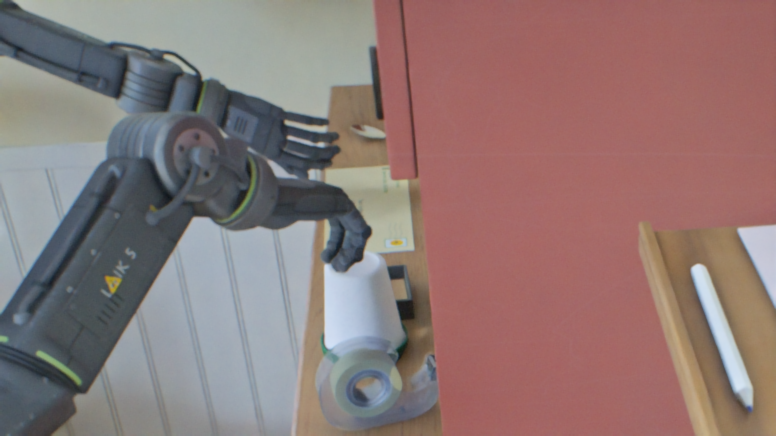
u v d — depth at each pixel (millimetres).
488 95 901
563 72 898
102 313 951
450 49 879
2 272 2158
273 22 1983
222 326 2269
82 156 2055
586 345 1029
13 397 904
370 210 1653
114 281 956
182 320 2253
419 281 1512
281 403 2376
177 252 2179
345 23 1999
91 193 952
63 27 1588
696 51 902
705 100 924
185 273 2203
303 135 1634
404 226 1618
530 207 954
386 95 894
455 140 916
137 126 989
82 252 936
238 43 1994
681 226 979
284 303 2260
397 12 863
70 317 932
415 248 1576
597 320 1017
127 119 1006
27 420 903
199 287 2221
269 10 1972
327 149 1662
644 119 926
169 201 988
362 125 1842
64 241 952
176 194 986
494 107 906
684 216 975
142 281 976
